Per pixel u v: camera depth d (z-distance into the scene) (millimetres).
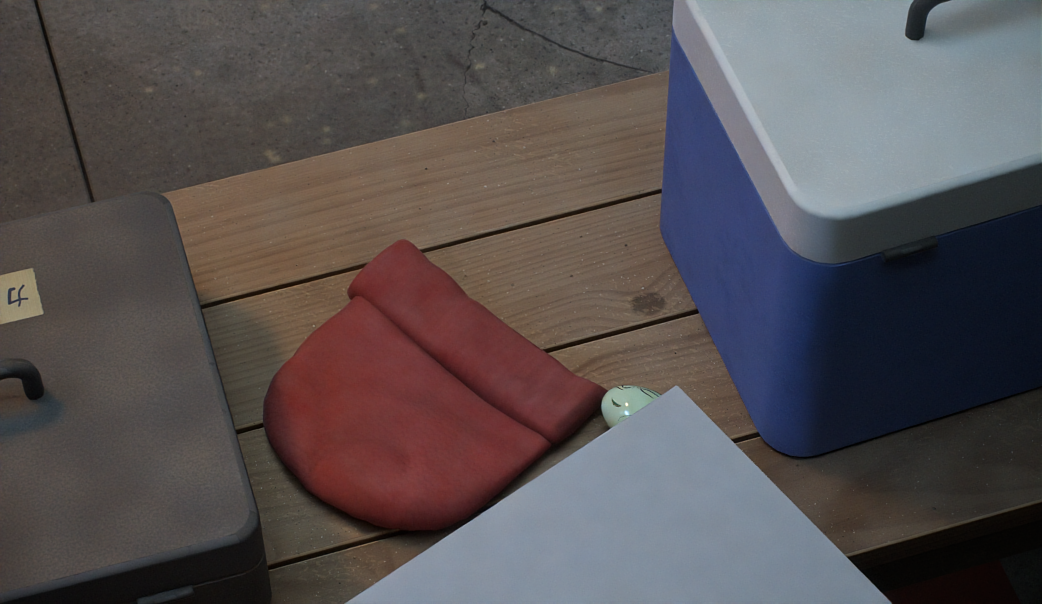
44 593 1825
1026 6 1889
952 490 2002
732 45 1867
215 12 2917
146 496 1865
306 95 2846
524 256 2135
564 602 1490
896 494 2000
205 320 2098
